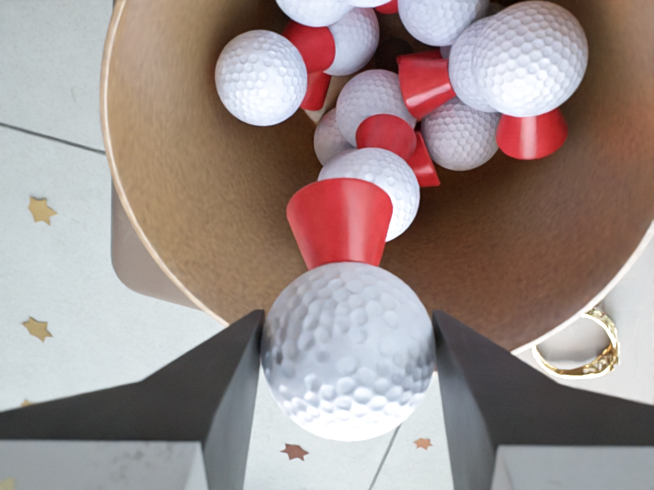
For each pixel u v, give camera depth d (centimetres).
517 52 19.6
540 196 26.0
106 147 19.3
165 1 19.3
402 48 31.4
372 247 14.3
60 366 158.7
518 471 7.5
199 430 8.6
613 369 39.1
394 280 12.9
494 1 29.5
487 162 31.7
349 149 29.1
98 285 140.4
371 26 28.1
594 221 21.4
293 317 12.1
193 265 23.1
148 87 21.0
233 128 28.7
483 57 20.6
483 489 8.8
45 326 150.6
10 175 126.8
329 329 11.6
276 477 171.3
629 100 19.6
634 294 38.3
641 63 18.0
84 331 149.8
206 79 25.9
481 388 9.8
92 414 8.9
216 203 26.0
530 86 19.9
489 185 30.3
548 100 20.4
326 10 24.0
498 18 20.5
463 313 24.6
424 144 27.5
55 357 157.0
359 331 11.6
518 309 22.8
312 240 14.3
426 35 25.6
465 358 11.0
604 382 42.7
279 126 32.7
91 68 110.6
